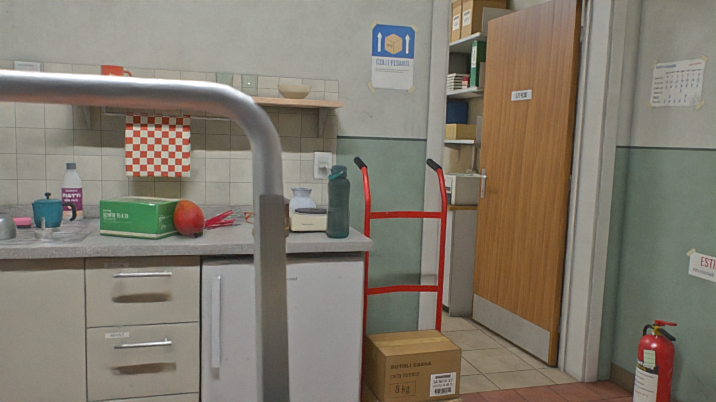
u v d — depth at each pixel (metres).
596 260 2.916
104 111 2.145
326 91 2.443
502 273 3.607
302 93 2.261
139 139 2.182
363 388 2.333
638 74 2.857
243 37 2.330
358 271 1.958
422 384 2.154
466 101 4.709
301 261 1.899
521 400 2.753
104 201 1.858
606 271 2.958
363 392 2.334
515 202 3.473
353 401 2.008
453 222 3.956
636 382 2.596
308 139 2.445
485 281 3.795
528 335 3.354
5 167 2.142
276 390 0.363
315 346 1.946
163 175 2.219
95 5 2.169
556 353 3.179
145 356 1.795
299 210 2.158
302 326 1.925
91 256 1.699
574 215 3.028
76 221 2.129
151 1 2.221
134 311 1.771
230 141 2.357
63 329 1.720
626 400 2.791
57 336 1.718
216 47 2.306
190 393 1.849
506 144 3.561
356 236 2.024
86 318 1.753
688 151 2.562
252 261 1.855
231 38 2.318
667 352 2.501
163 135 2.203
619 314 2.980
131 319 1.771
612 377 3.018
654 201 2.753
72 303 1.719
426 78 2.567
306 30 2.397
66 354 1.731
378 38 2.485
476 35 3.887
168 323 1.811
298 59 2.401
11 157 2.144
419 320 2.679
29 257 1.654
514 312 3.487
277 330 0.372
